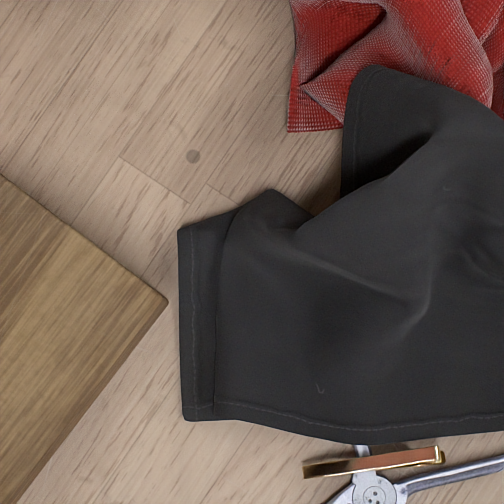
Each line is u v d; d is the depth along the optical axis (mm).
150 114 636
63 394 588
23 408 588
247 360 612
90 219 632
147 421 625
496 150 560
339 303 615
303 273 615
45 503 622
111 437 624
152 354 627
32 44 639
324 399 617
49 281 592
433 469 622
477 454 622
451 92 560
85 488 622
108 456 623
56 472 623
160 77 637
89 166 634
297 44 629
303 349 619
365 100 586
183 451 623
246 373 610
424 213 577
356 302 613
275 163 634
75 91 637
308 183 633
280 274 619
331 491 622
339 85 596
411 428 618
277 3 640
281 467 623
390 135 583
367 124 590
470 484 621
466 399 621
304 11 627
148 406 625
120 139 635
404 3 573
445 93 560
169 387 626
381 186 556
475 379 623
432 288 621
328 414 616
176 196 633
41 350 590
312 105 623
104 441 624
